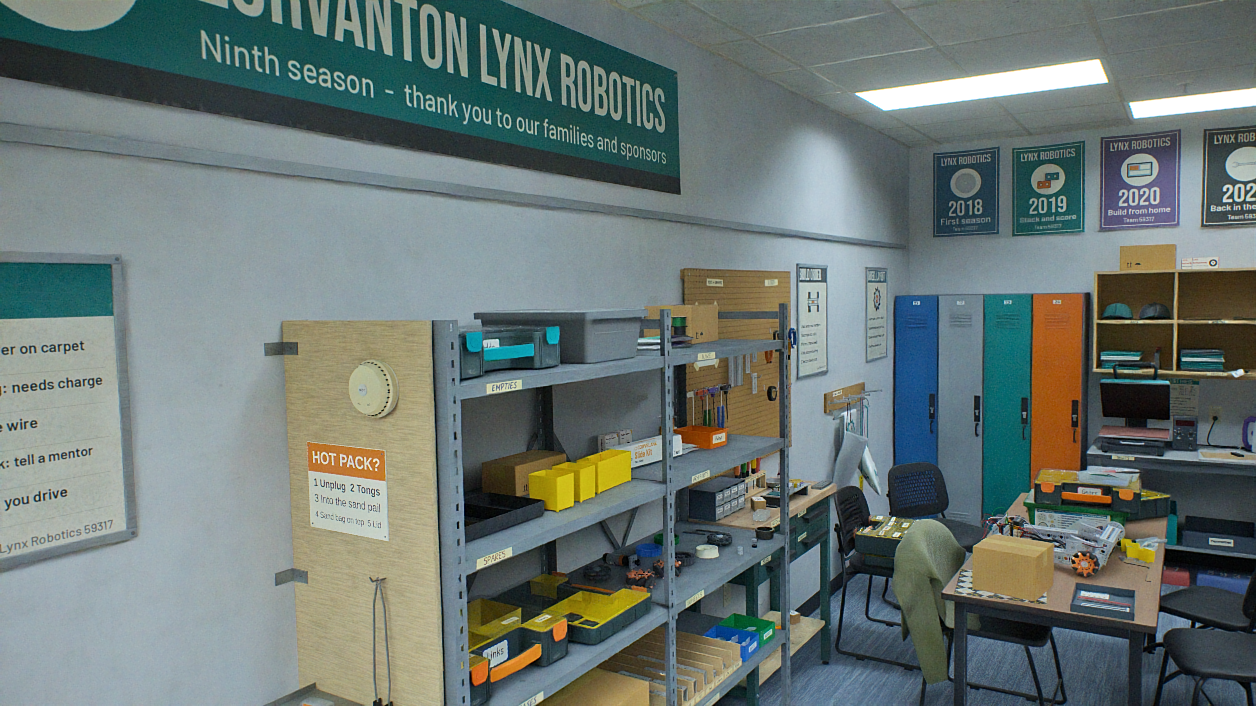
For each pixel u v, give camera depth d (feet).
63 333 5.450
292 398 6.775
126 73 5.712
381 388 6.042
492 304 8.828
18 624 5.290
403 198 7.804
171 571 6.083
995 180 20.636
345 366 6.426
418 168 7.948
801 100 15.653
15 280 5.221
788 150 15.196
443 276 8.241
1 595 5.211
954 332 19.954
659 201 11.553
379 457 6.286
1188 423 18.020
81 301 5.535
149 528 5.948
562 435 9.861
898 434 20.784
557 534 7.118
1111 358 18.724
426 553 6.108
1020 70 13.980
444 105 8.165
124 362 5.751
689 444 10.375
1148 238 19.096
